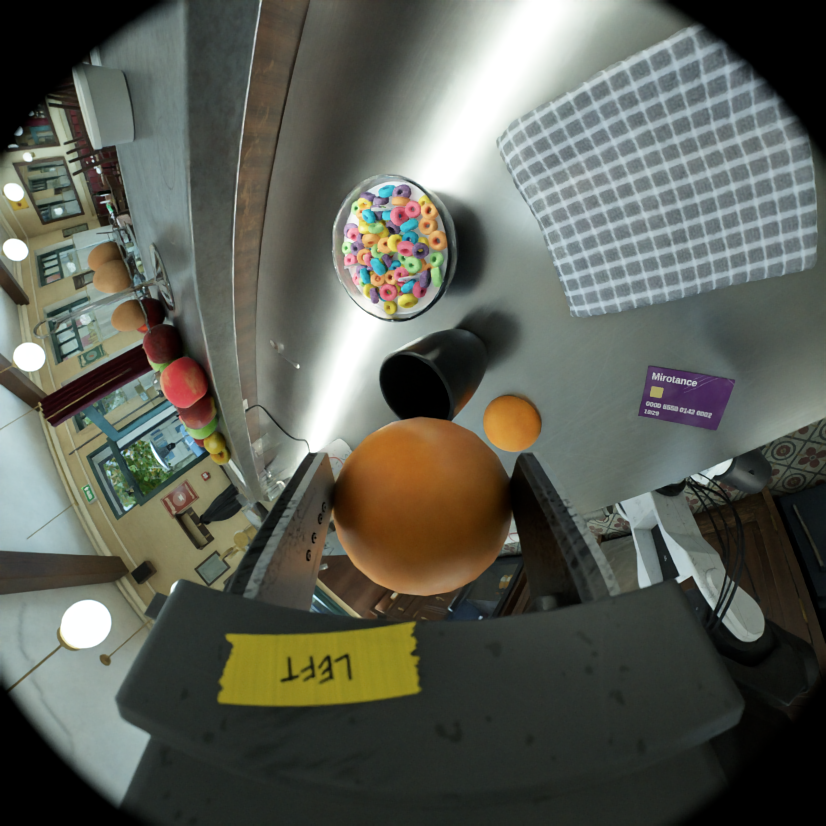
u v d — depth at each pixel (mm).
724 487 783
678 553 336
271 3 105
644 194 94
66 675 632
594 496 300
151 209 199
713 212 77
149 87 85
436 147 189
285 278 434
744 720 109
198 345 305
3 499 882
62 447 1917
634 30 60
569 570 50
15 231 1966
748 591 472
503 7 83
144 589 1891
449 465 84
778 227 59
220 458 622
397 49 135
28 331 1957
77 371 2309
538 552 68
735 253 80
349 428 574
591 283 143
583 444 278
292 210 334
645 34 58
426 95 158
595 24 68
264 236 405
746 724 105
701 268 96
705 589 264
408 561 77
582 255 137
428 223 202
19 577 652
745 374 134
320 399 586
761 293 103
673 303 154
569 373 249
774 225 60
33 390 1637
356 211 228
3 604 543
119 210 2299
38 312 2130
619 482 268
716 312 133
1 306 1508
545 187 125
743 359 131
